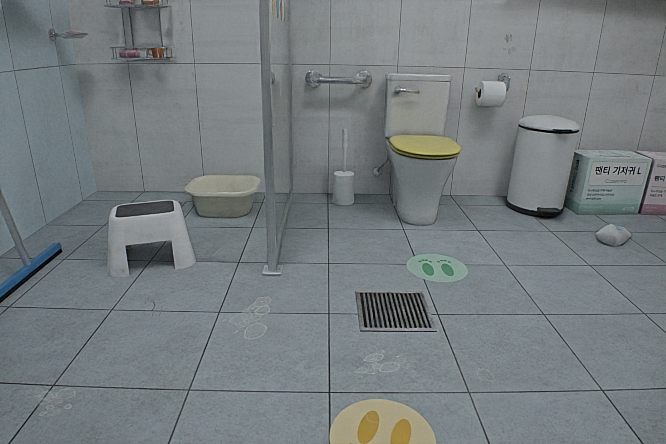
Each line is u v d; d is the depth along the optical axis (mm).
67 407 891
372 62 1977
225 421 873
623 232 1664
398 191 1872
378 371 1017
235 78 2000
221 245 1629
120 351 1063
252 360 1045
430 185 1733
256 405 914
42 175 1748
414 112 1930
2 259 1491
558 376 1002
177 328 1155
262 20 1169
